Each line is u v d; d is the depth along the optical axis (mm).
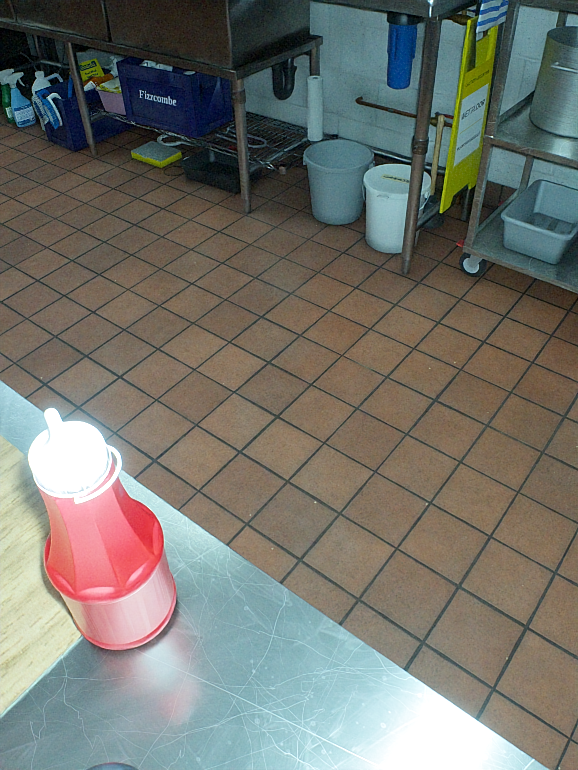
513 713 1187
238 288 2209
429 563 1427
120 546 370
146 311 2130
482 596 1365
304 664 431
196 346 1992
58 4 2544
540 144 1781
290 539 1483
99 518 346
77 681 426
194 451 1684
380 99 2634
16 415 610
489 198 2573
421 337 1995
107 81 2846
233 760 388
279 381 1868
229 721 405
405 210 2208
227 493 1583
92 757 391
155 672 429
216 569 486
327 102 2809
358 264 2297
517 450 1656
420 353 1941
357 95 2692
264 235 2458
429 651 1282
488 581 1390
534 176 2407
